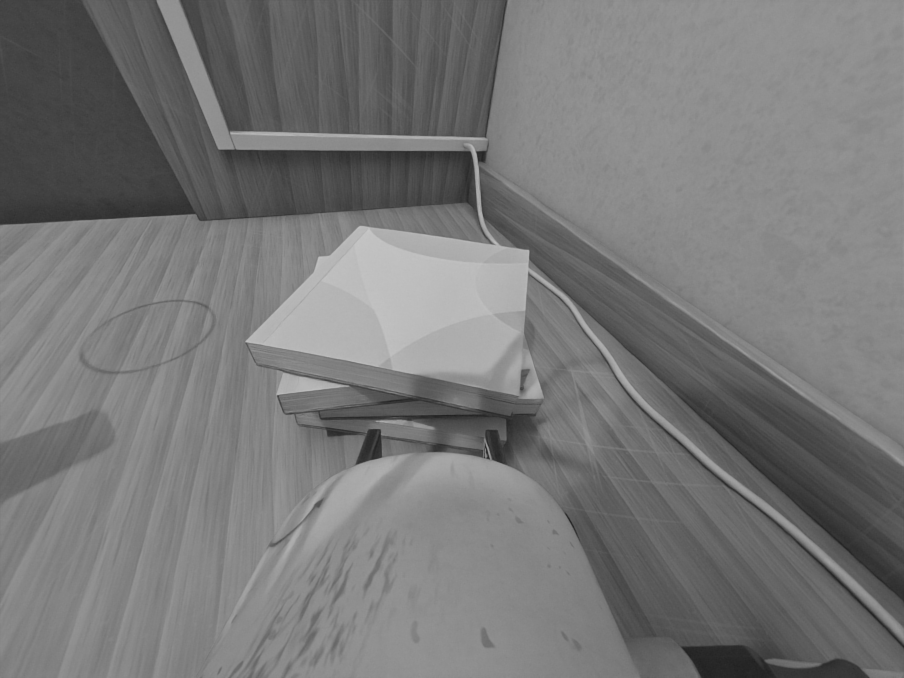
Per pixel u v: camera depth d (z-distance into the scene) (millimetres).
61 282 203
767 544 139
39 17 201
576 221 253
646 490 150
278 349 111
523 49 263
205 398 157
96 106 235
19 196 250
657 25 171
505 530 55
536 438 163
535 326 229
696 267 181
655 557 130
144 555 111
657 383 202
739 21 142
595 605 51
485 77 299
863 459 130
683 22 161
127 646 96
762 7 135
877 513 130
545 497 70
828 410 136
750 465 167
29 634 96
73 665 92
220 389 161
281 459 140
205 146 246
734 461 167
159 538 115
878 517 130
